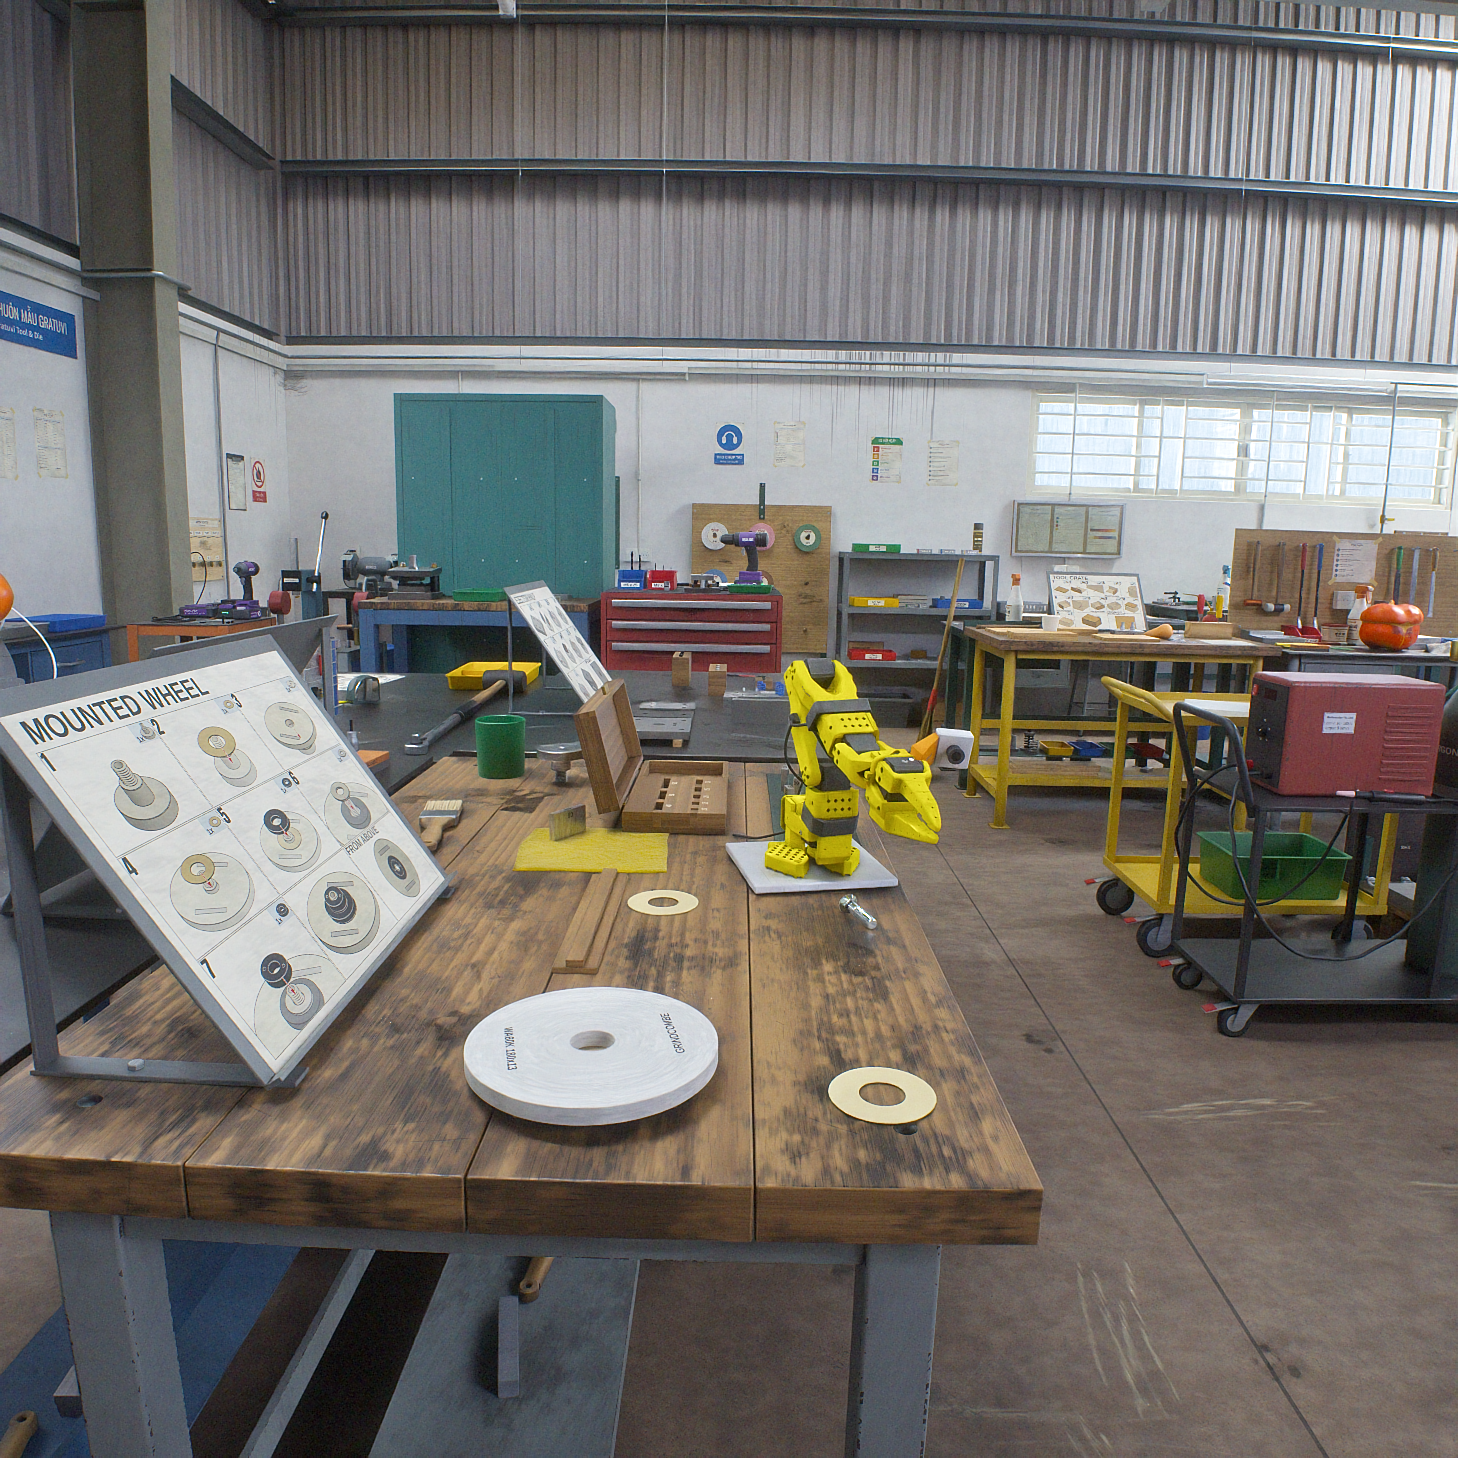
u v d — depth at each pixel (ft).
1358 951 9.088
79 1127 2.102
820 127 21.625
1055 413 22.250
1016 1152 2.109
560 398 14.045
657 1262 5.602
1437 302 22.112
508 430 14.139
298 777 3.137
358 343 22.271
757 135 21.666
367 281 22.329
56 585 14.762
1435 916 8.494
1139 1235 5.858
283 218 22.097
